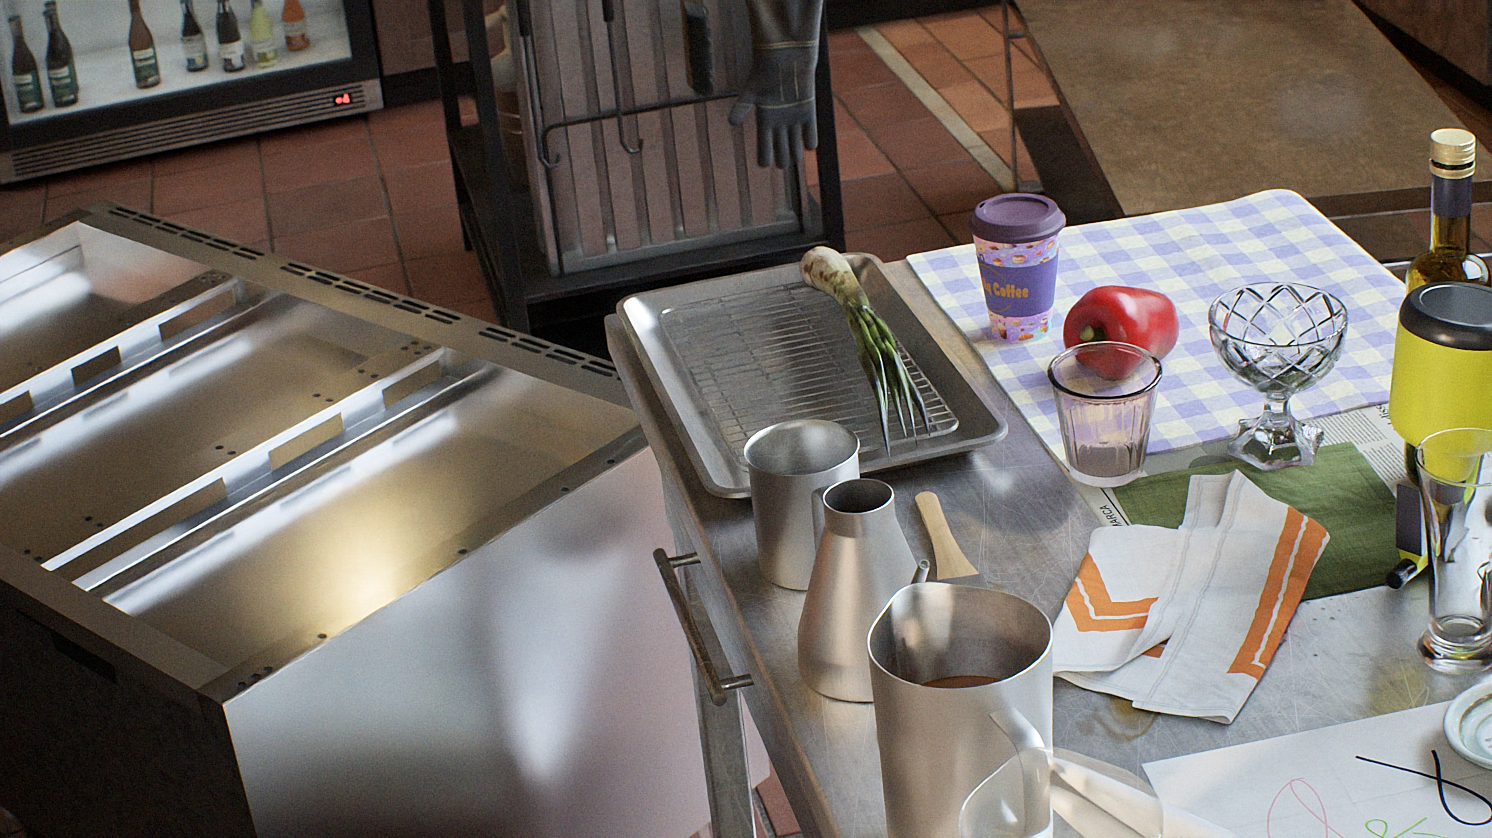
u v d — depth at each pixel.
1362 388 1.956
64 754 2.638
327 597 2.376
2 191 5.252
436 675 2.330
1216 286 2.158
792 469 1.815
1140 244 2.255
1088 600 1.704
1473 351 1.601
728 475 1.937
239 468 2.562
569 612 2.457
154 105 5.181
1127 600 1.710
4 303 3.132
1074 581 1.728
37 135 5.143
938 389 2.027
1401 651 1.624
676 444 1.997
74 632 2.289
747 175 3.884
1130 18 4.175
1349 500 1.808
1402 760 1.513
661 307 2.207
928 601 1.481
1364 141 3.584
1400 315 1.645
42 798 2.749
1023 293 2.062
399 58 5.314
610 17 3.596
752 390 2.018
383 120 5.369
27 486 2.650
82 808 2.671
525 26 3.570
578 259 3.879
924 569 1.528
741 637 1.756
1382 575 1.710
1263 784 1.509
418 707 2.321
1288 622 1.664
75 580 2.424
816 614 1.638
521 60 3.707
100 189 5.184
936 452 1.893
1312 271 2.168
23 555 2.403
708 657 1.930
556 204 3.856
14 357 2.971
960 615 1.479
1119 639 1.669
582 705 2.509
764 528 1.767
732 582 1.796
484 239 4.357
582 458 2.477
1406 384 1.643
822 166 3.839
